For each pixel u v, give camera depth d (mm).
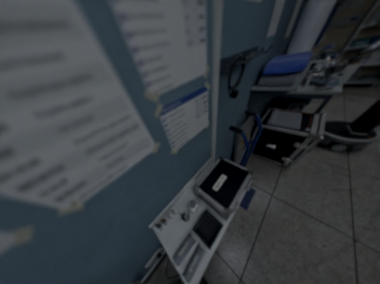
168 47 266
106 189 302
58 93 171
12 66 136
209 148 747
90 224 311
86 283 401
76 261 328
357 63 1974
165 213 624
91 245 345
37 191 200
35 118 165
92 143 233
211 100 512
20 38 133
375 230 928
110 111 232
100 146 246
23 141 166
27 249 226
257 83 904
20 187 183
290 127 1179
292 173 1436
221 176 601
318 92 1220
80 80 183
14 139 159
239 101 800
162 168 451
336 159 1458
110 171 288
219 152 965
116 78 217
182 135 456
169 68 290
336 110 2221
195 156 636
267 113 1506
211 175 620
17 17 126
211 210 599
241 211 1229
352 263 829
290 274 848
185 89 364
